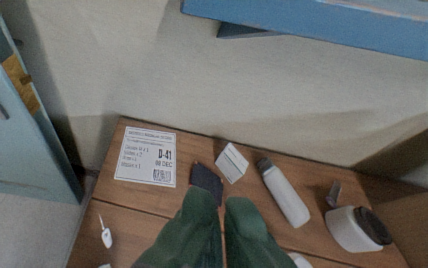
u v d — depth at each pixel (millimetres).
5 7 325
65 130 601
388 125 343
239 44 291
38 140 385
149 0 271
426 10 68
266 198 362
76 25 323
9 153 479
